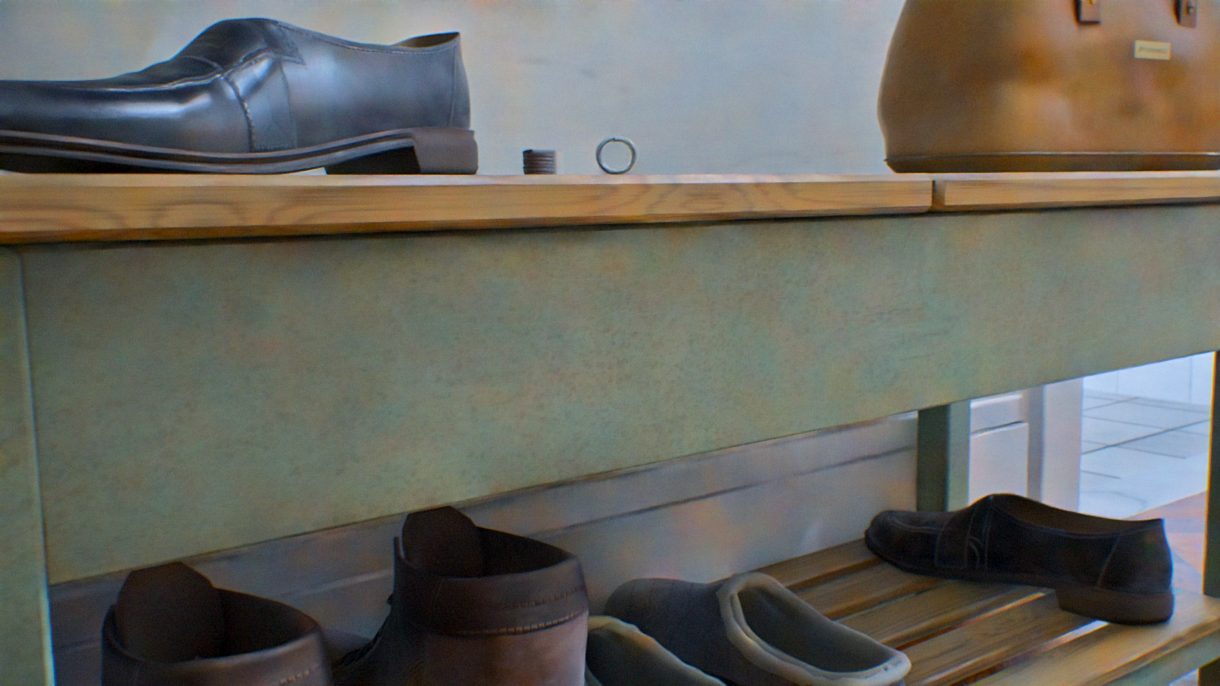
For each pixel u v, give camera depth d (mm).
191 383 417
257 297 429
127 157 463
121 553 408
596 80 941
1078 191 718
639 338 545
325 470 453
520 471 510
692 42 1000
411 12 834
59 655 712
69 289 389
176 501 418
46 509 392
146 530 413
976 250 703
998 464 1320
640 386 548
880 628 926
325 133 549
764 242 590
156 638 531
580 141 937
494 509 906
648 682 747
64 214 362
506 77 888
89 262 392
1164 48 837
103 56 711
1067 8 799
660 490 1012
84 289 392
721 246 572
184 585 532
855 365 644
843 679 713
